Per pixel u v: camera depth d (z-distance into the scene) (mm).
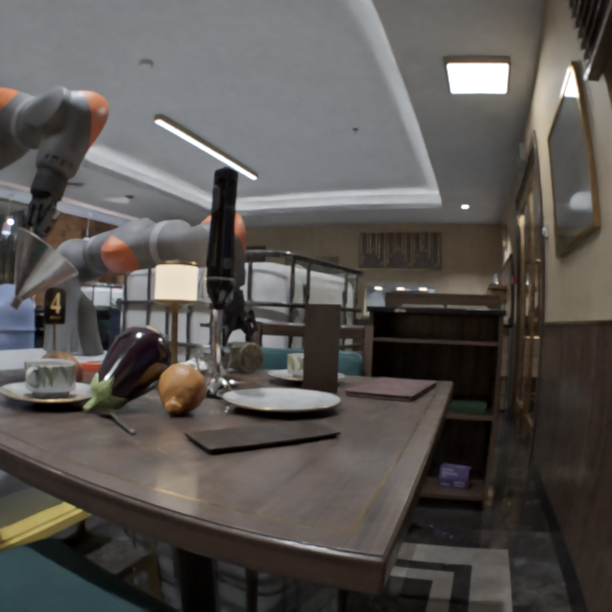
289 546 270
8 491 1112
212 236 785
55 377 591
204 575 793
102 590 537
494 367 2135
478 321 2370
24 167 4074
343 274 2954
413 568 1457
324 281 2466
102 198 5661
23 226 771
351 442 526
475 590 1263
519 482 2307
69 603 478
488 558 1481
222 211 783
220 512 309
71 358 789
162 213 6715
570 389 1665
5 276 6230
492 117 2984
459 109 2936
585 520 1160
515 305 4379
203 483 366
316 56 2757
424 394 894
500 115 2928
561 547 1371
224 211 784
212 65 2864
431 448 515
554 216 2045
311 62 2842
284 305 2053
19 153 1016
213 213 788
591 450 1246
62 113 734
